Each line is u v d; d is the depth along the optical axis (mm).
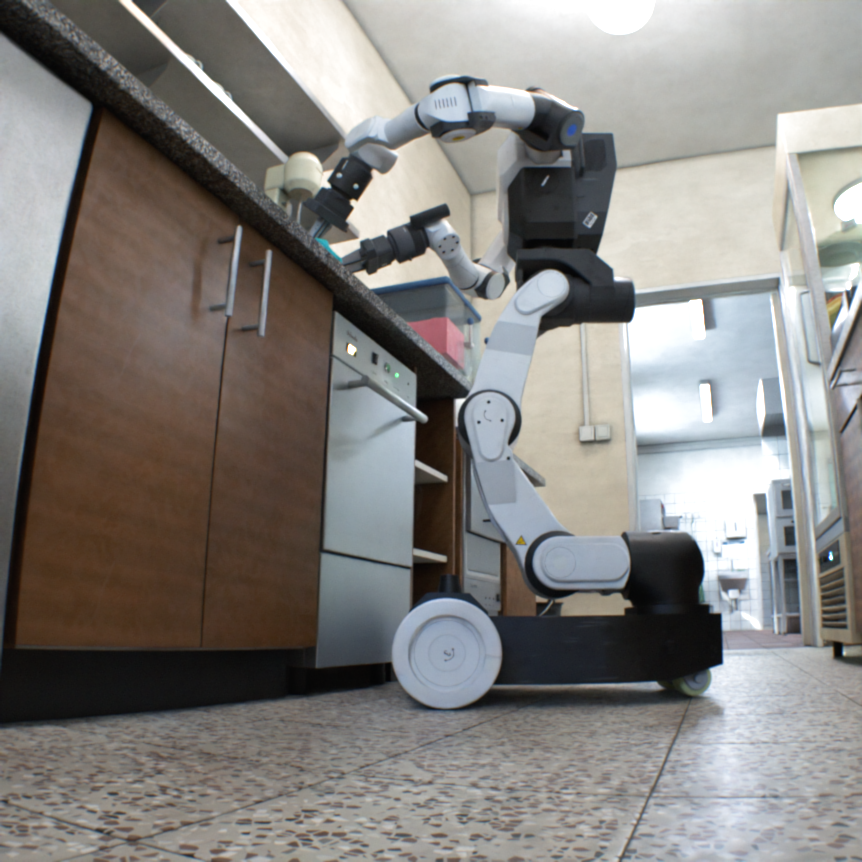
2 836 401
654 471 11132
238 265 1278
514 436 1614
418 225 1734
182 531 1089
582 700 1415
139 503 1008
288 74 2169
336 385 1599
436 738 942
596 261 1713
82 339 928
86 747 732
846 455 1960
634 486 3968
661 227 4206
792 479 3992
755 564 10226
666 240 4175
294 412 1420
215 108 1853
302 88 2237
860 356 1660
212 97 1808
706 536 10595
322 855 434
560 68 3556
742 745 815
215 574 1152
